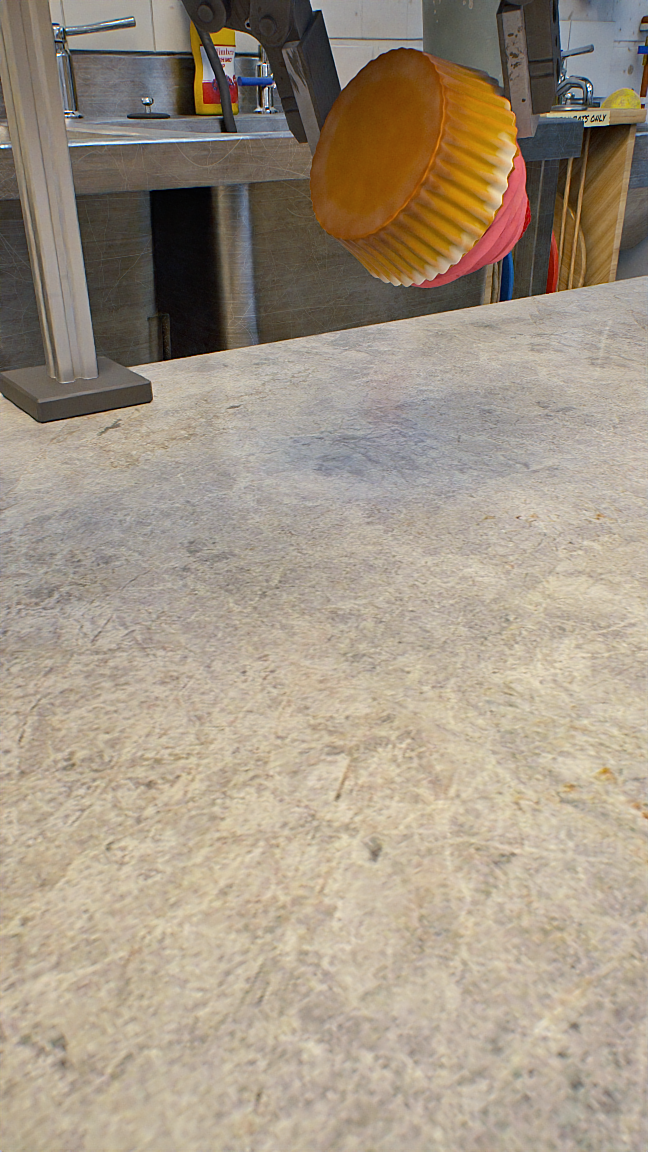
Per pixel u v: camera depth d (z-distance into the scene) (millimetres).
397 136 271
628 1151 143
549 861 195
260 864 194
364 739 231
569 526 341
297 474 389
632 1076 153
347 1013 164
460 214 273
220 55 1567
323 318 1256
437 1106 149
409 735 232
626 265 2310
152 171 974
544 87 273
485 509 355
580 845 199
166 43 1577
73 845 200
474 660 262
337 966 172
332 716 240
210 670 259
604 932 179
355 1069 155
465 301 1400
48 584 304
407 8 1833
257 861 195
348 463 399
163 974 171
